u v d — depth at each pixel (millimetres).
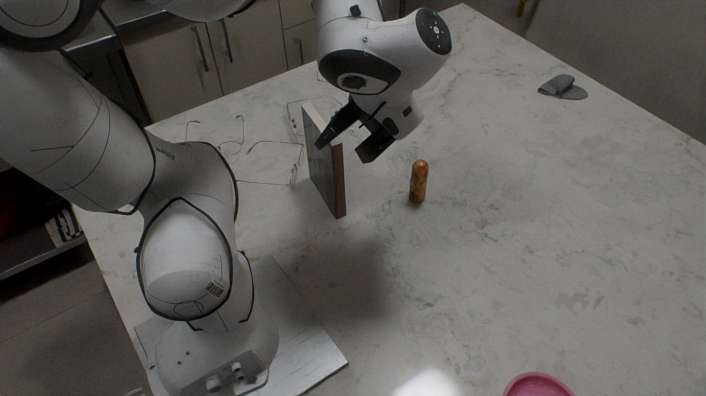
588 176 1206
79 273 2056
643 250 1066
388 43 682
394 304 989
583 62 2083
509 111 1366
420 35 680
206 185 661
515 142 1286
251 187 1195
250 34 1875
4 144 482
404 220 1125
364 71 686
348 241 1089
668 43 1770
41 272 2061
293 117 1360
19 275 2053
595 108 1370
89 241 1097
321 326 949
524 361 911
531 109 1371
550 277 1025
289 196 1176
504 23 2338
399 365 909
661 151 1259
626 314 970
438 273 1034
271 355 900
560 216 1128
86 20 435
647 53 1846
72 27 424
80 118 504
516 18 2268
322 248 1078
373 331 952
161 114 1864
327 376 889
